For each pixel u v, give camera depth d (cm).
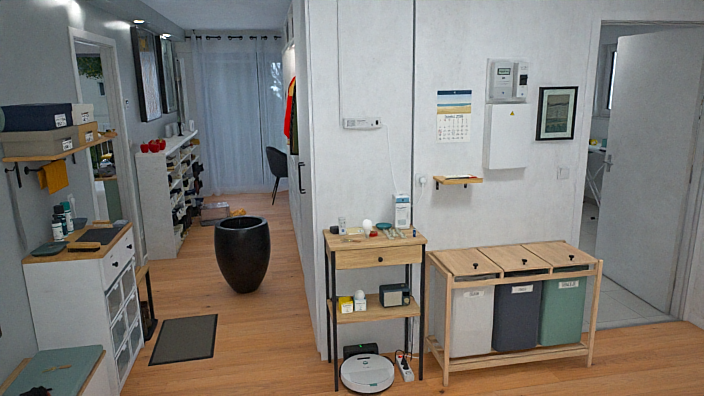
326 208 282.1
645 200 371.2
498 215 300.5
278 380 285.3
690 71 323.6
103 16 392.0
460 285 263.6
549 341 288.3
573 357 303.8
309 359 306.3
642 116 370.6
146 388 279.8
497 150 279.1
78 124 268.2
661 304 359.1
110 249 259.8
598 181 654.2
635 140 379.5
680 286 344.9
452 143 283.9
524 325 282.3
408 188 288.6
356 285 297.1
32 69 265.4
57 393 202.9
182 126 668.5
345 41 262.1
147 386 281.6
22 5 258.5
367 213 287.5
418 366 296.9
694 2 291.3
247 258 383.1
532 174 298.2
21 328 238.1
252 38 720.9
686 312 344.9
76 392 206.6
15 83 246.3
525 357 283.5
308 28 257.2
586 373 287.2
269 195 750.9
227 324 352.3
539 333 290.2
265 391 275.3
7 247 229.9
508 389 273.6
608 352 308.6
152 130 538.4
